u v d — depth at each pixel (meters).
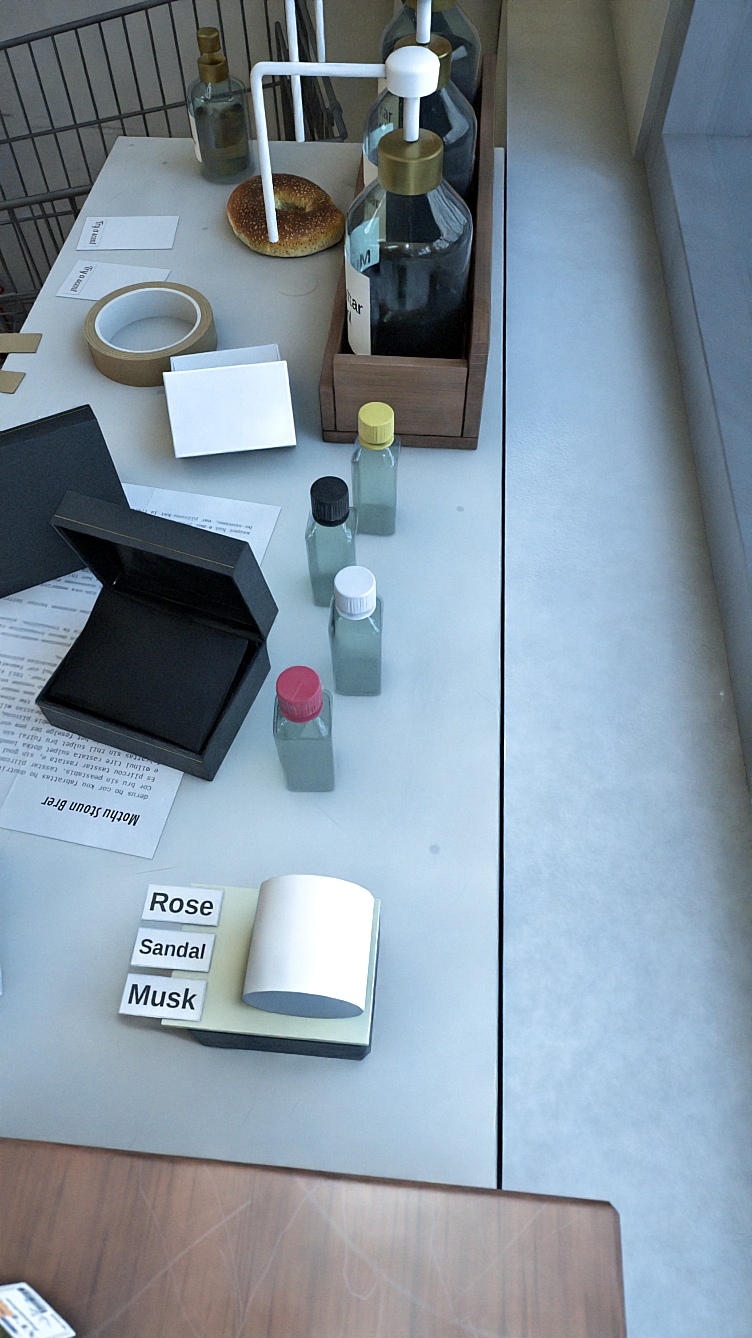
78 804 0.456
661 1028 0.391
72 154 1.615
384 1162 0.364
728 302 0.614
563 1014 0.395
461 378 0.548
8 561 0.491
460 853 0.438
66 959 0.412
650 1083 0.379
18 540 0.485
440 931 0.417
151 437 0.612
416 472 0.589
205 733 0.446
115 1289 0.163
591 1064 0.383
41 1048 0.390
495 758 0.468
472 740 0.474
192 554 0.411
